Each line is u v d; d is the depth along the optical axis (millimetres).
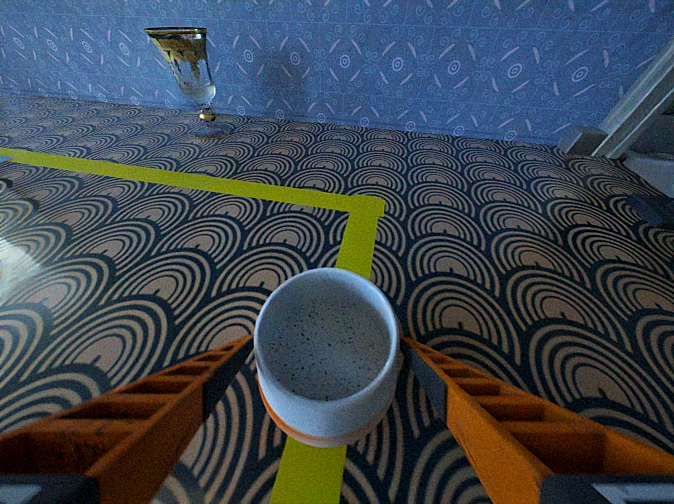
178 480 116
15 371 149
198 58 338
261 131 441
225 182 312
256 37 397
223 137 416
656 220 258
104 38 451
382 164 355
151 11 402
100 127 442
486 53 349
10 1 440
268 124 467
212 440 127
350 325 166
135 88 512
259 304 185
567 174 342
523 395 65
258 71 434
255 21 381
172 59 329
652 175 488
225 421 133
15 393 141
